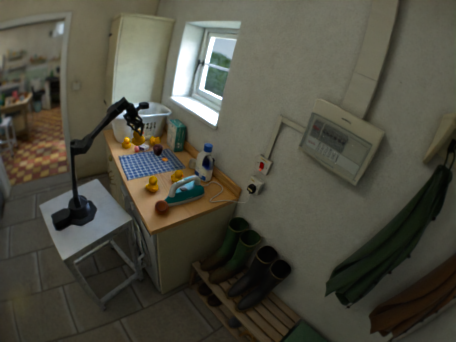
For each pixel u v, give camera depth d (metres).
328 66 0.716
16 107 1.961
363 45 0.541
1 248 0.924
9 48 2.080
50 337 0.655
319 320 0.972
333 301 0.888
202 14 1.201
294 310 1.122
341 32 0.622
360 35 0.568
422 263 0.517
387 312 0.542
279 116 0.945
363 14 0.521
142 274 1.386
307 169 0.910
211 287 1.182
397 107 0.549
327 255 0.895
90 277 1.262
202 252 1.409
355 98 0.630
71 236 0.784
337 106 0.722
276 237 1.137
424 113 0.469
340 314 0.855
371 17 0.472
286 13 0.770
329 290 0.720
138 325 1.093
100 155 2.257
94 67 1.641
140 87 1.668
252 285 1.211
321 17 0.658
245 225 1.300
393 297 0.566
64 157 2.414
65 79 1.459
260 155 1.077
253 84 1.036
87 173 2.228
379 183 0.662
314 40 0.722
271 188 1.097
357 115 0.641
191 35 1.484
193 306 1.373
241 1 0.932
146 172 1.272
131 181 1.161
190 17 1.309
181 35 1.443
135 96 1.684
